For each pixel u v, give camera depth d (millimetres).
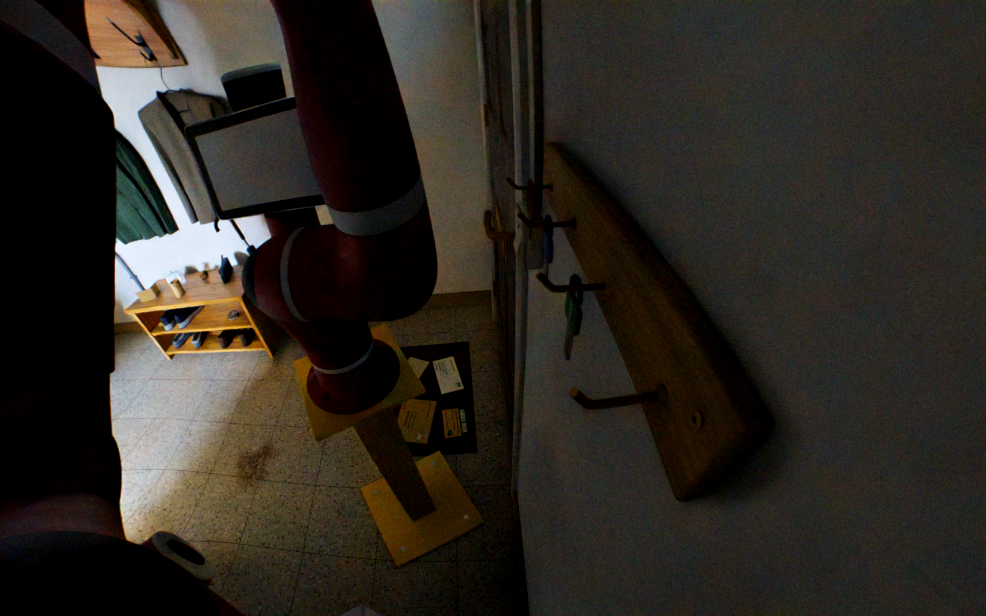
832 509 70
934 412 55
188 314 1850
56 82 156
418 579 1047
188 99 1262
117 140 1367
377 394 697
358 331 644
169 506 1230
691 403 111
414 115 1488
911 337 56
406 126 305
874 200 58
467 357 1865
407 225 362
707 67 96
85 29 183
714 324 118
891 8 59
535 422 651
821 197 66
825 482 70
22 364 137
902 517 61
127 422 1586
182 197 1548
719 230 109
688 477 109
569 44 234
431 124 1520
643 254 156
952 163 52
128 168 1429
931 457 56
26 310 137
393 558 1097
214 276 1843
